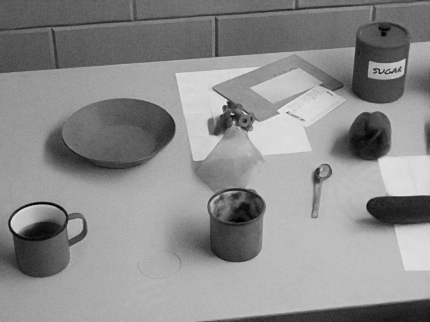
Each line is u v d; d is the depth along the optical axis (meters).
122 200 1.690
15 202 1.687
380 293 1.508
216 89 1.957
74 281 1.532
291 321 1.489
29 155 1.794
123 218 1.652
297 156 1.788
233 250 1.549
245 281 1.531
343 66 2.033
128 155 1.785
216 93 1.953
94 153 1.791
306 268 1.553
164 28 2.521
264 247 1.593
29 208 1.555
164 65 2.039
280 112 1.891
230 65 2.038
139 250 1.588
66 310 1.483
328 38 2.602
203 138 1.832
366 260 1.567
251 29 2.556
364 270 1.549
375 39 1.878
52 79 1.998
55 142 1.825
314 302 1.494
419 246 1.593
